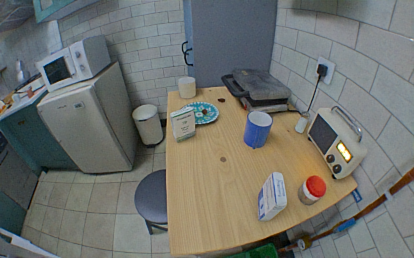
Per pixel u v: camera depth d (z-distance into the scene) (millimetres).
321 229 431
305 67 505
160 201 624
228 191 347
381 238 133
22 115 669
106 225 870
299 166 382
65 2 491
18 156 787
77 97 709
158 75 1320
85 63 722
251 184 357
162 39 1109
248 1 524
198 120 556
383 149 199
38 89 762
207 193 347
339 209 356
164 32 1073
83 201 997
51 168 1210
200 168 405
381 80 183
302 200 292
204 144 473
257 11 559
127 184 1161
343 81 333
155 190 667
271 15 572
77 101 725
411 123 105
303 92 552
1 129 578
